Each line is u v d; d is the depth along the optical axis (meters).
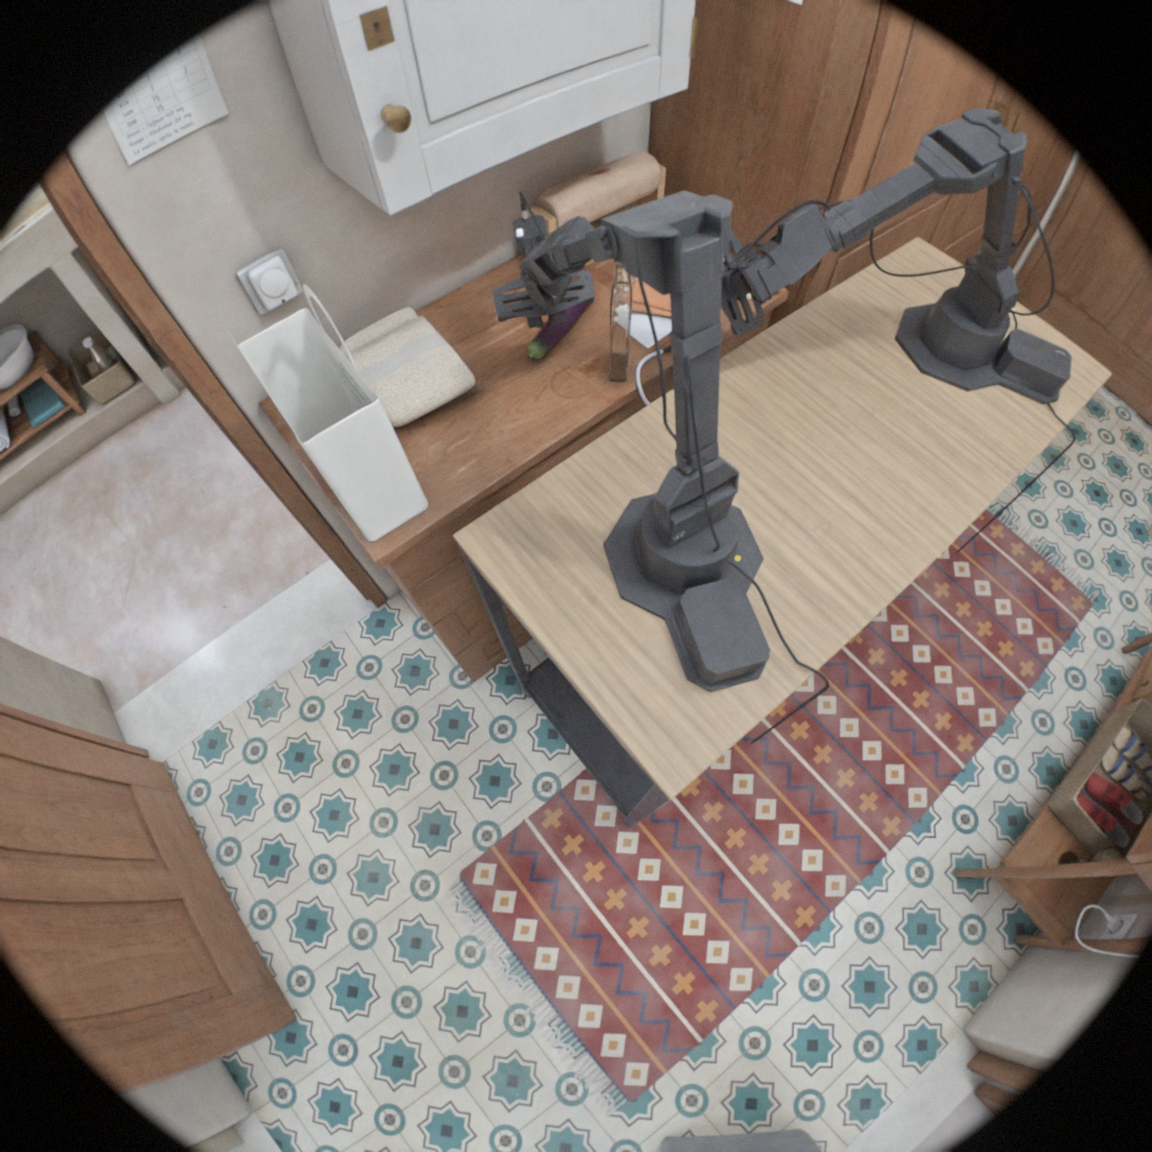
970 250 1.527
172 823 1.439
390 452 0.769
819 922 1.380
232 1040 1.064
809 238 0.673
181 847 1.403
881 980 1.315
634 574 0.789
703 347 0.519
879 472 0.853
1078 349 0.956
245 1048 1.298
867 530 0.813
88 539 1.953
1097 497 1.855
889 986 1.308
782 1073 1.244
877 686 1.619
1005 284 0.789
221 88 0.630
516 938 1.396
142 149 0.621
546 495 0.859
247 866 1.488
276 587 1.836
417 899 1.446
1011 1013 1.146
